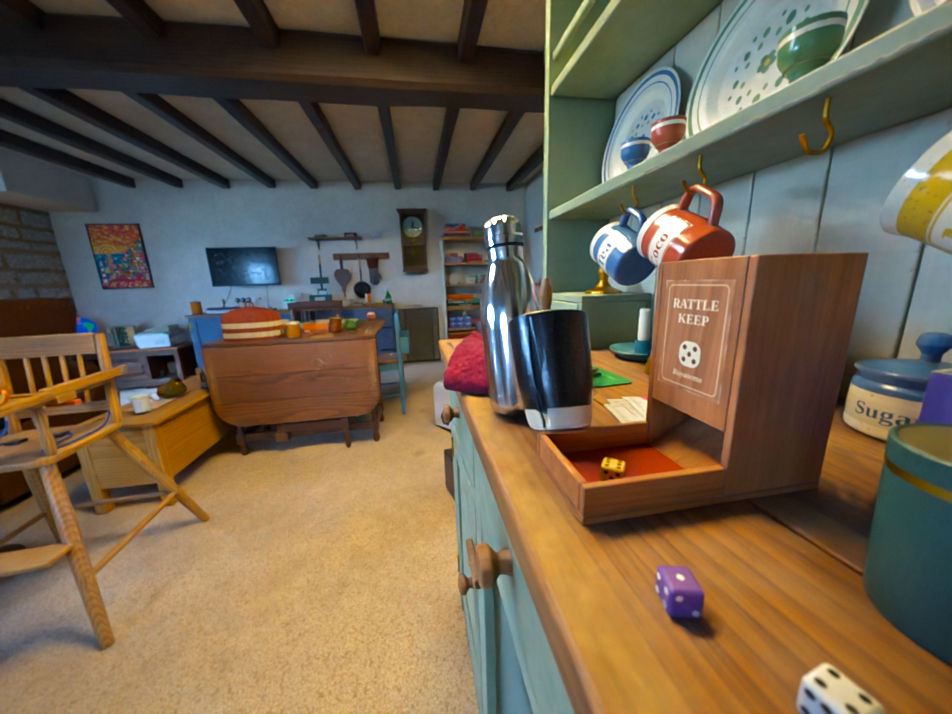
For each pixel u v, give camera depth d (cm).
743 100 49.1
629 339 75.1
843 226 40.3
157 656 96.0
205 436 191.2
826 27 30.7
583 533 21.0
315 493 169.1
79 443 106.5
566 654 14.7
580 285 90.4
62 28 142.4
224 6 142.6
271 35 148.6
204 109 223.3
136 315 380.0
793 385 22.1
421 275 424.0
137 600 113.6
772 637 14.7
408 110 233.6
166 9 143.1
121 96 205.3
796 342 21.4
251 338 191.3
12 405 84.9
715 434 27.6
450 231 386.7
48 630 104.5
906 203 22.3
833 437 31.9
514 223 36.3
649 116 69.7
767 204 48.7
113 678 90.9
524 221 431.7
